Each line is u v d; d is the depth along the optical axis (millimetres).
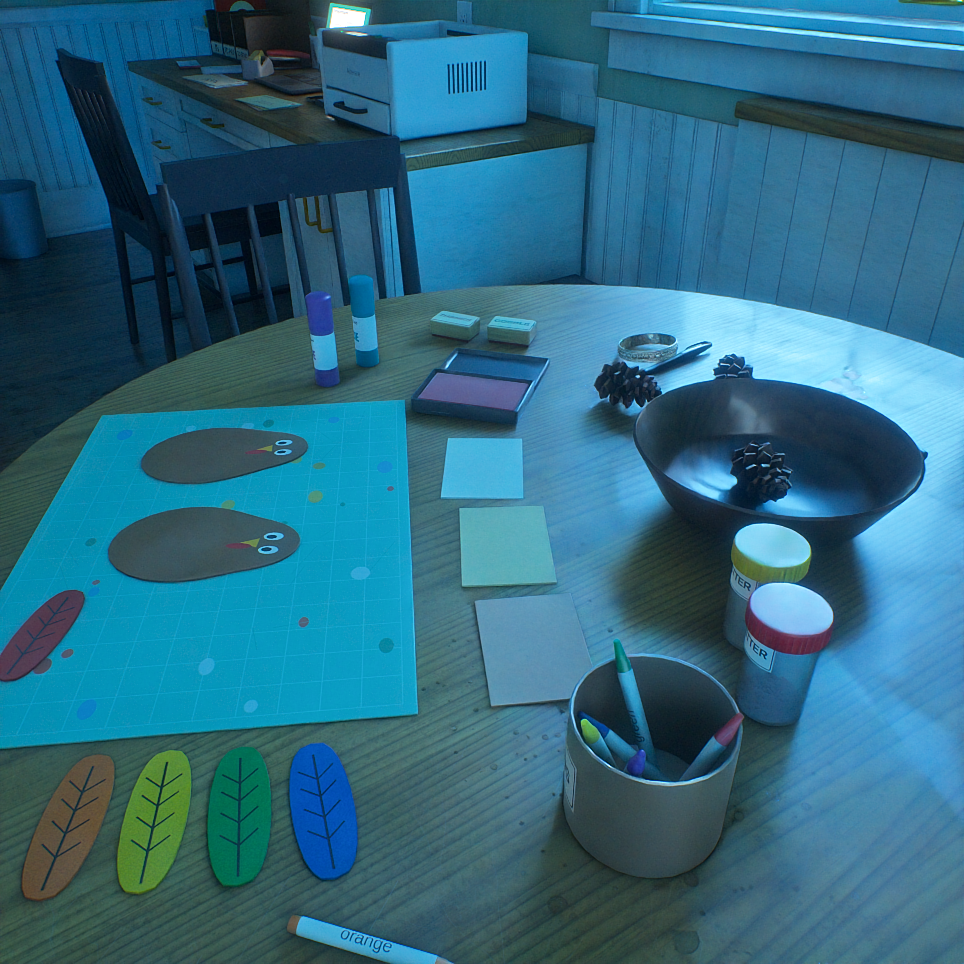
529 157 1990
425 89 1890
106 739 517
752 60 1622
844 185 1486
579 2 1973
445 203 1921
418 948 411
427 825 467
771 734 518
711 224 1842
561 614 606
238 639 587
